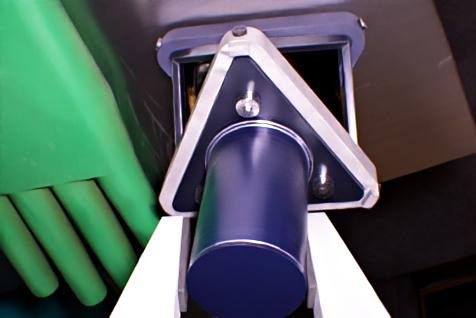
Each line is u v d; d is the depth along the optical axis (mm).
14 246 310
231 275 173
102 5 246
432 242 1543
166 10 246
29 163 270
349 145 216
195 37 238
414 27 240
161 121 279
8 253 313
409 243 1551
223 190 185
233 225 172
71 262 314
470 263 1577
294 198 187
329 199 226
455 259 1573
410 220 1504
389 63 251
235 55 193
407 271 1612
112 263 310
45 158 267
